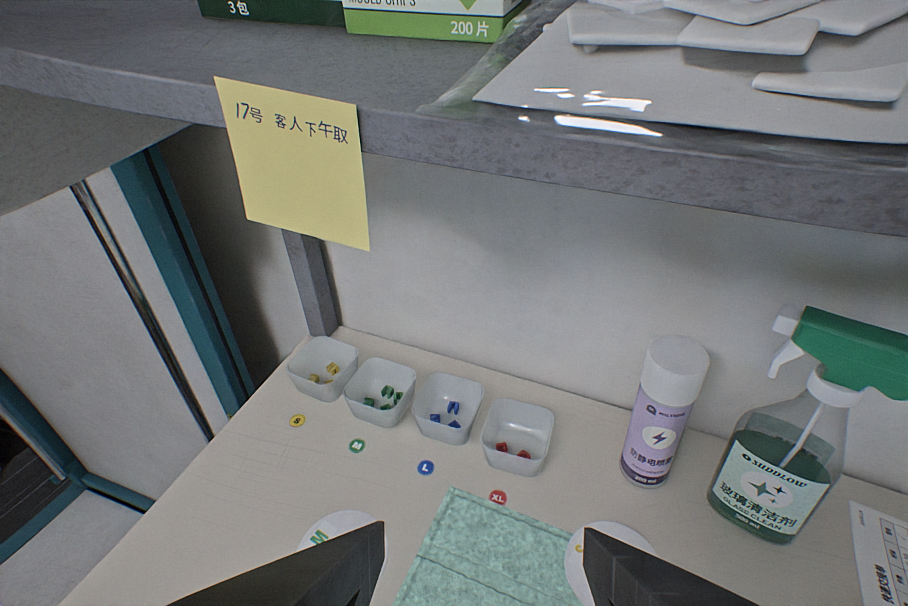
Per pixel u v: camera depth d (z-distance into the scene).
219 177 0.747
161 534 0.582
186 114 0.285
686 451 0.633
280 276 0.825
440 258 0.673
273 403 0.709
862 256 0.478
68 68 0.300
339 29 0.337
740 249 0.515
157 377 0.993
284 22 0.349
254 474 0.631
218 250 0.848
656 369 0.500
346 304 0.802
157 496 1.434
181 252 0.697
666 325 0.599
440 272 0.687
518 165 0.225
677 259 0.547
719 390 0.623
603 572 0.117
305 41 0.319
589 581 0.127
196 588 0.539
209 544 0.571
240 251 0.828
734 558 0.542
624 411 0.679
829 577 0.531
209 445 0.664
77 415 1.292
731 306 0.554
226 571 0.550
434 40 0.312
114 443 1.312
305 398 0.713
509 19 0.302
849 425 0.583
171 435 1.137
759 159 0.189
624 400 0.691
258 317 0.917
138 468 1.356
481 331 0.721
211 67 0.287
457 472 0.622
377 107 0.238
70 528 1.461
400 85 0.258
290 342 0.924
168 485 1.344
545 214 0.576
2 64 0.318
